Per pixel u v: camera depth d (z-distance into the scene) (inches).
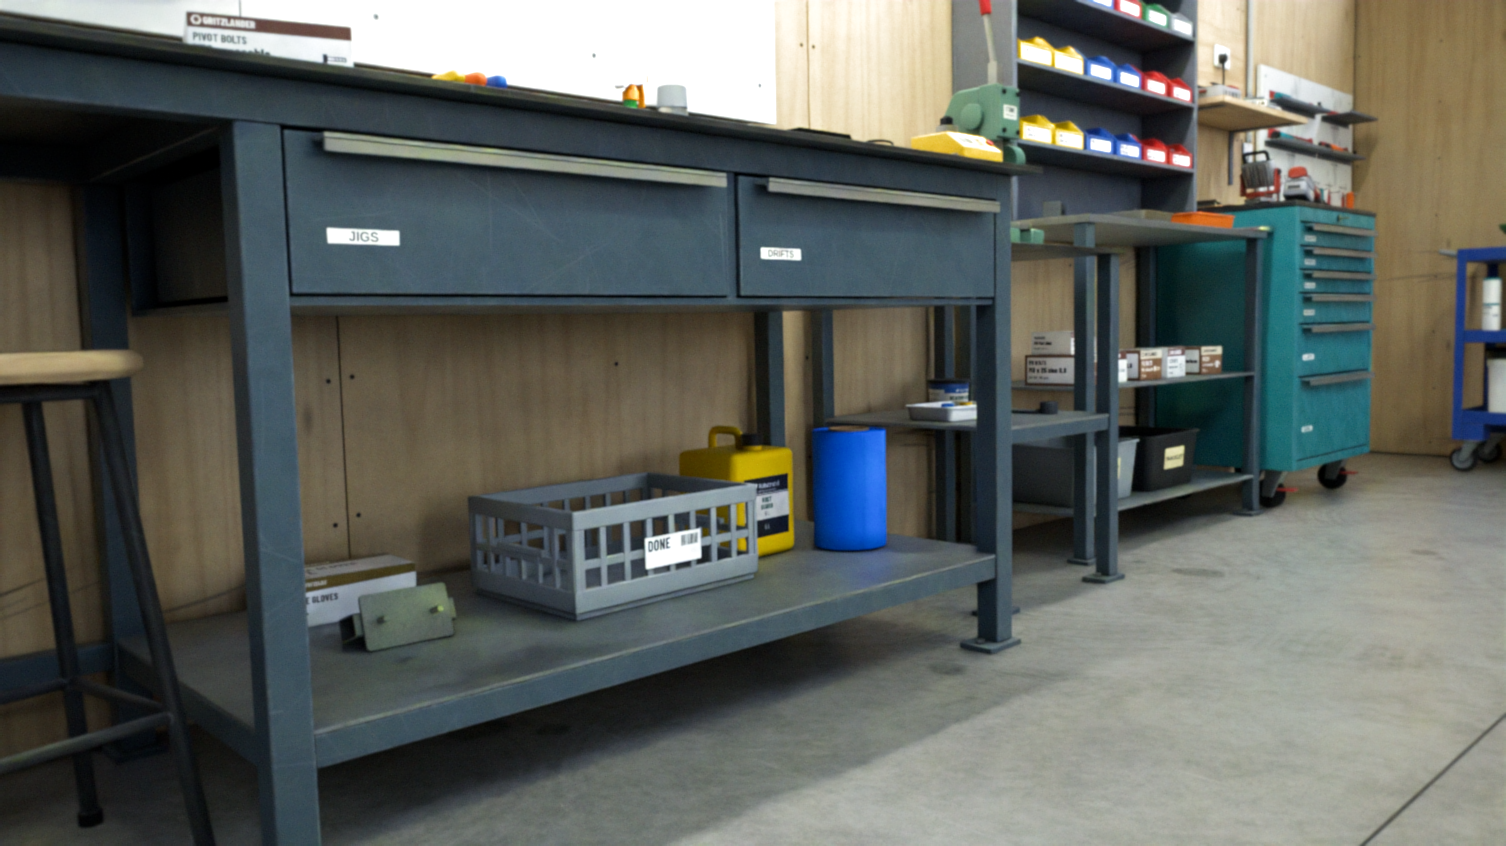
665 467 99.37
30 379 45.25
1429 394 199.93
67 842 56.71
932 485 125.41
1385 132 201.86
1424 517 139.82
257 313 48.20
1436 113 195.83
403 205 52.56
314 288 49.90
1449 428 198.05
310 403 77.69
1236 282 147.69
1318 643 86.84
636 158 61.49
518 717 74.09
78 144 63.60
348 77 48.85
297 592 49.94
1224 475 144.46
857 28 113.61
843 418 109.00
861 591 76.22
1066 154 129.15
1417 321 200.44
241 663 61.74
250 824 58.48
